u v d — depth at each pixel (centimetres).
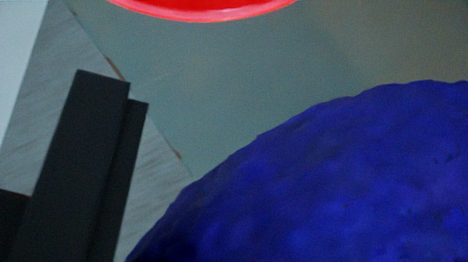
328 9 48.6
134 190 75.6
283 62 50.2
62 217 9.5
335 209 11.0
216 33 49.6
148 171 76.2
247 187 12.0
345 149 11.5
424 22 48.6
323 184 11.3
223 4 37.7
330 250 10.8
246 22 49.2
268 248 11.2
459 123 11.4
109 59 50.8
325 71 50.3
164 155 76.5
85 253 9.2
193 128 52.4
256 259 11.1
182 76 50.9
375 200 10.9
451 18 48.4
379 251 10.6
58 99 89.2
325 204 11.0
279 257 11.0
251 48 49.9
